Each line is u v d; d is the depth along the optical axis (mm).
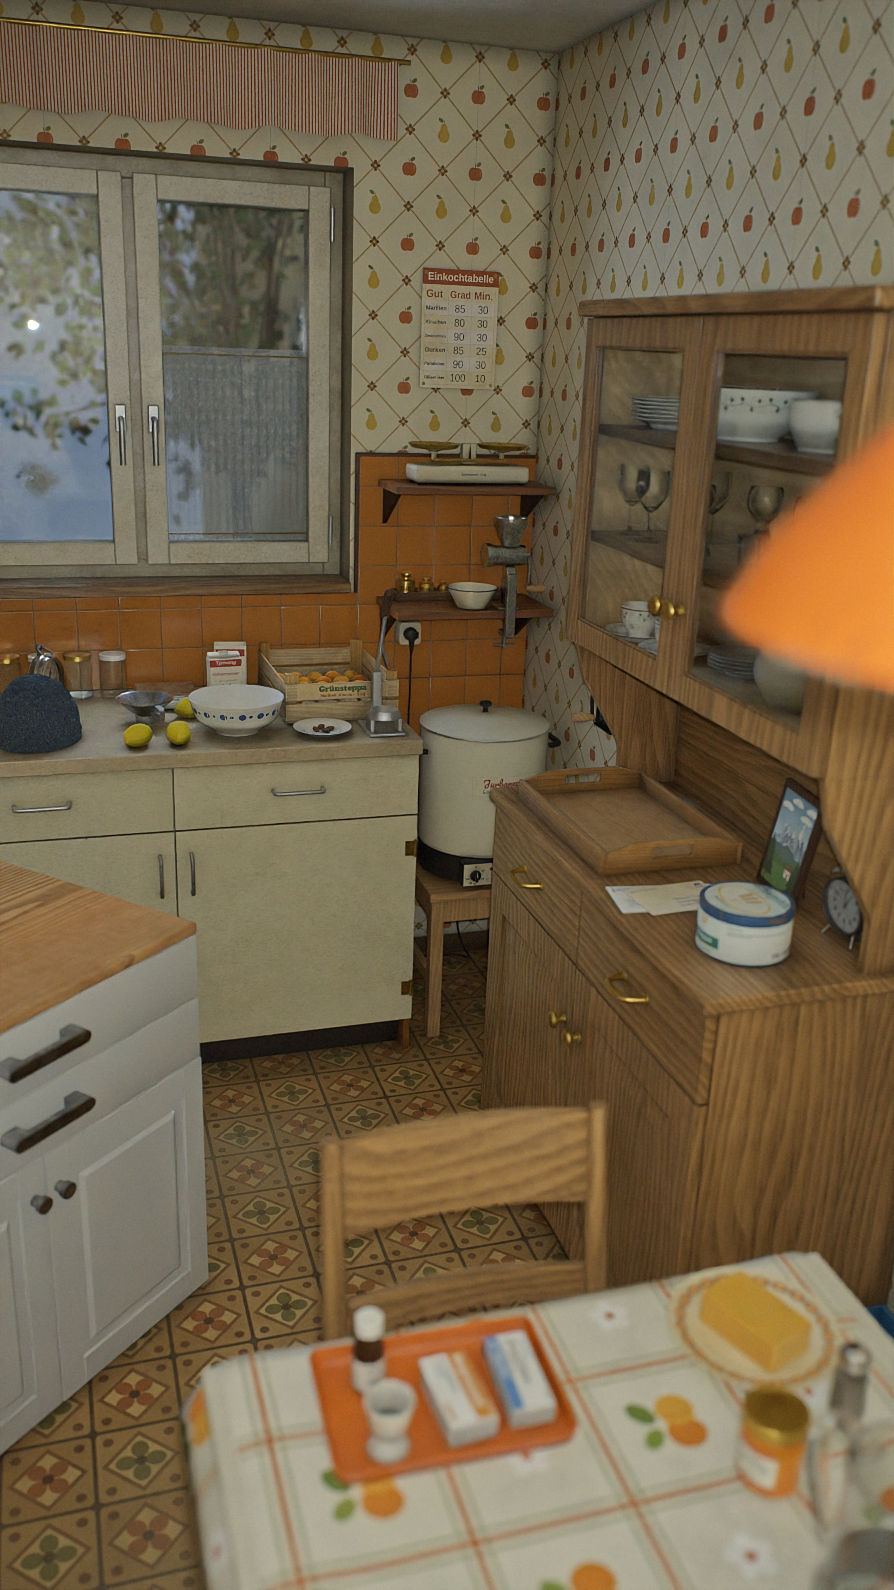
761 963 2026
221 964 3196
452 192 3316
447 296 3391
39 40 2875
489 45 3221
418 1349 1398
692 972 2003
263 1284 2577
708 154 2603
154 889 3080
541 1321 1452
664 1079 2095
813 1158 2097
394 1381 1277
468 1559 1163
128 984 2201
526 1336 1421
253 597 3500
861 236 2145
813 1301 1474
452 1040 3513
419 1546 1174
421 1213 1636
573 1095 2485
